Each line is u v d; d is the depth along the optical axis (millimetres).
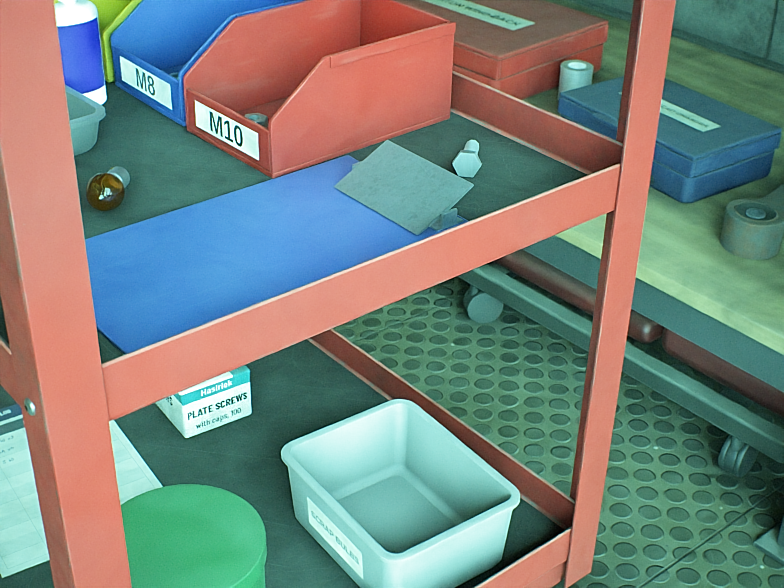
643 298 1201
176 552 763
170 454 1019
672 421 1337
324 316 626
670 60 1700
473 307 1488
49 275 500
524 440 1303
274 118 762
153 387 569
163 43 932
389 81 819
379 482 988
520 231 705
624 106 761
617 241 773
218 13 953
